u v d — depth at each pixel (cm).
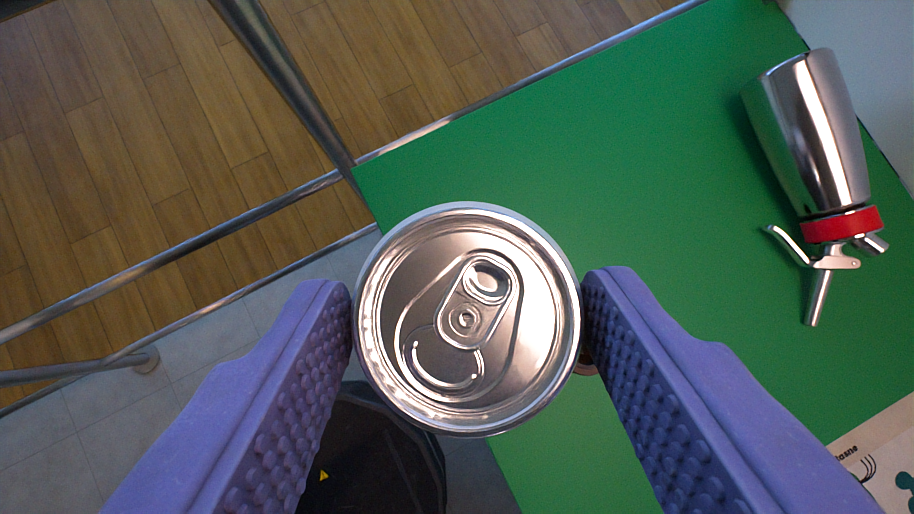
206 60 130.3
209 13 132.9
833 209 39.1
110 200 122.1
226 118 127.4
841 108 37.6
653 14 138.3
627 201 44.1
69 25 130.6
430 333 9.2
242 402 6.2
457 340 9.1
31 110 125.7
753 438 5.1
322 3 134.8
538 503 39.0
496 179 44.0
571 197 44.0
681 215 44.1
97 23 131.0
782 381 41.6
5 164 122.8
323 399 8.3
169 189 123.2
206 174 124.3
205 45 131.1
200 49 130.8
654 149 45.2
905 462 40.7
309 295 9.0
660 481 6.5
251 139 126.6
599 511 39.1
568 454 39.8
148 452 5.4
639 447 7.3
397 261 9.6
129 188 122.9
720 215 44.2
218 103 128.1
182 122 126.7
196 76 129.3
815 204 40.0
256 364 6.9
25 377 81.0
